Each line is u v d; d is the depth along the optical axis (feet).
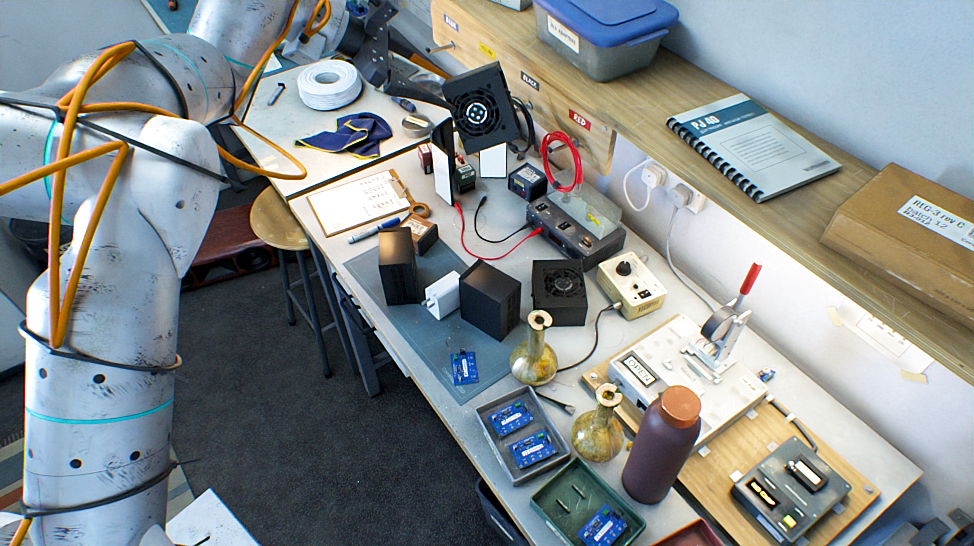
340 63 5.770
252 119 5.523
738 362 3.612
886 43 2.645
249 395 7.007
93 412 1.583
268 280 8.109
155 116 1.633
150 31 7.420
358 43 3.086
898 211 2.442
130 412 1.635
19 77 6.971
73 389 1.558
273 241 5.731
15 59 6.848
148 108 1.662
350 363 6.958
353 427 6.743
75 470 1.599
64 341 1.534
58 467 1.593
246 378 7.151
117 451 1.634
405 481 6.350
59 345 1.509
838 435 3.540
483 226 4.642
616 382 3.601
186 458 6.528
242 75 2.676
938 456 3.361
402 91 3.168
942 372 3.116
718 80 3.409
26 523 1.591
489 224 4.655
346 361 7.293
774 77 3.144
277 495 6.266
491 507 5.351
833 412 3.633
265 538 5.997
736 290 4.062
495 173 4.960
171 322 1.704
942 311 2.362
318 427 6.746
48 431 1.579
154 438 1.716
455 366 3.826
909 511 3.703
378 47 3.162
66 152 1.479
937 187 2.533
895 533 3.610
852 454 3.466
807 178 2.821
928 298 2.377
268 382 7.114
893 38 2.615
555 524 3.210
